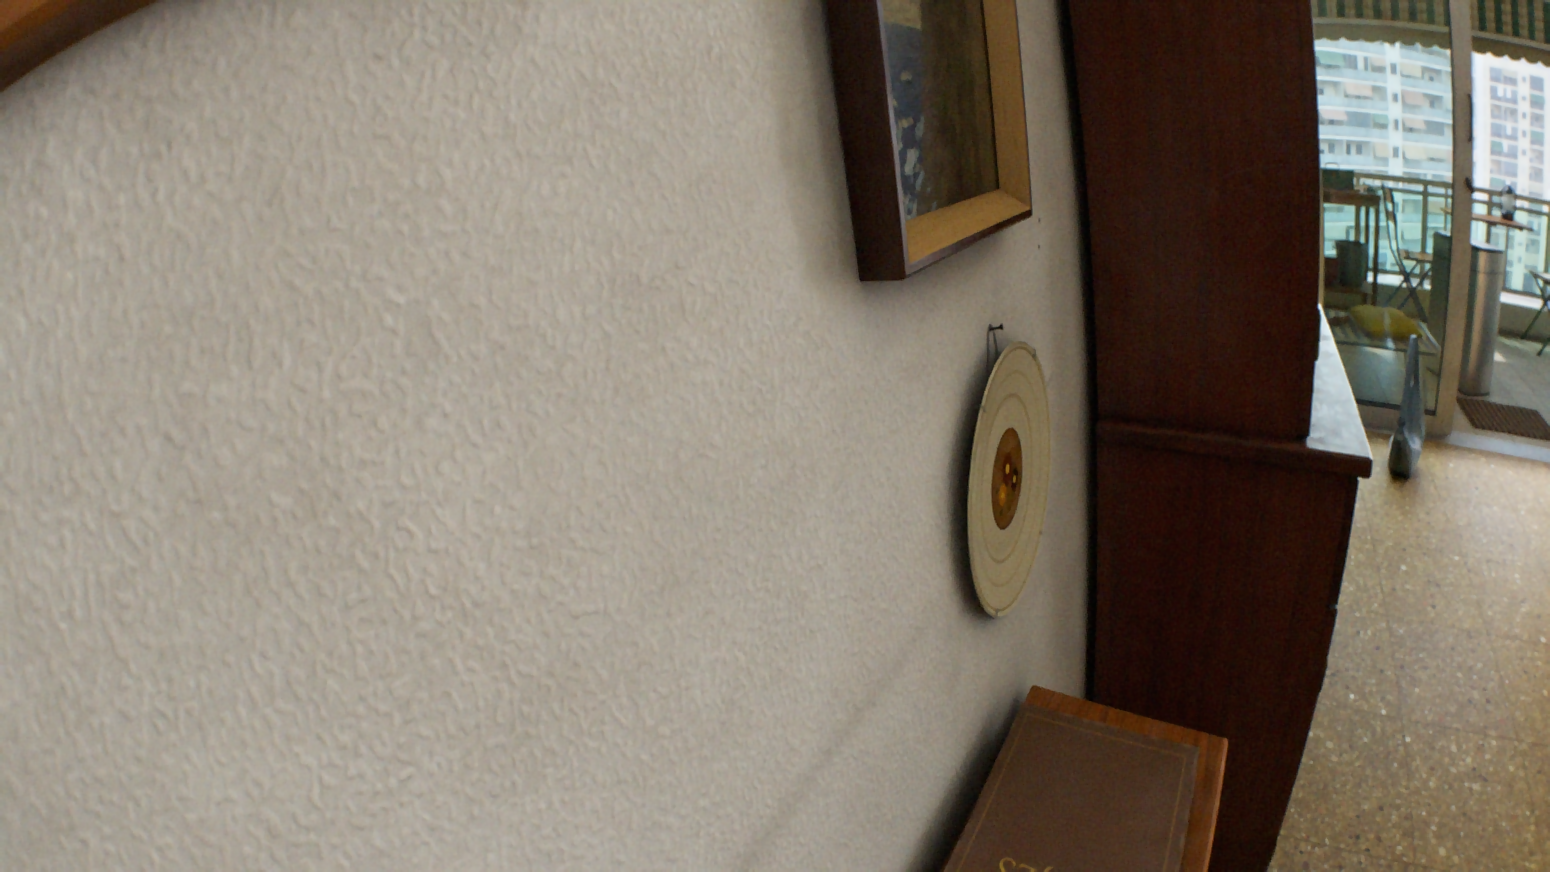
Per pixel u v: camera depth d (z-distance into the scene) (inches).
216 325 4.02
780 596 13.29
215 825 3.98
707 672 11.63
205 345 3.92
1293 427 25.68
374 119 5.41
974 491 19.80
